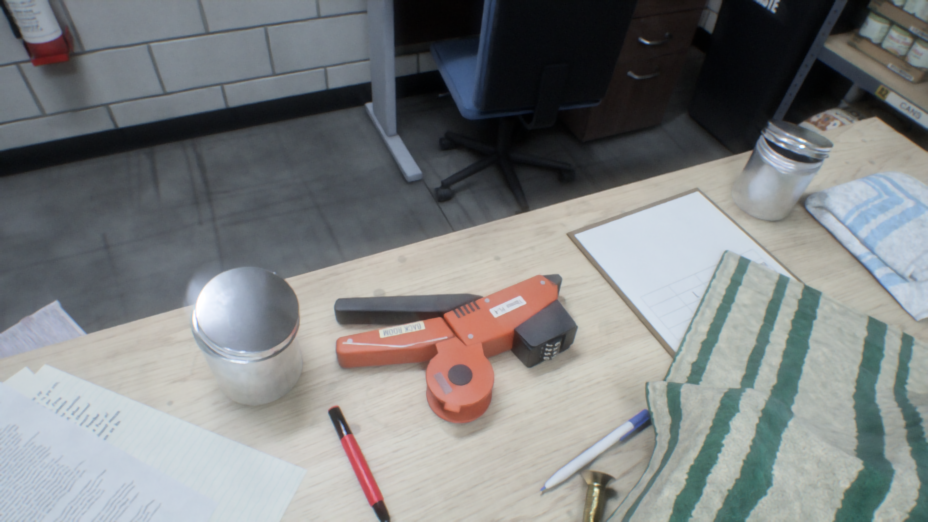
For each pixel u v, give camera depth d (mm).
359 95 2430
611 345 629
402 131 2360
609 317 654
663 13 2028
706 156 2394
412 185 2142
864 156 905
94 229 1889
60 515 471
